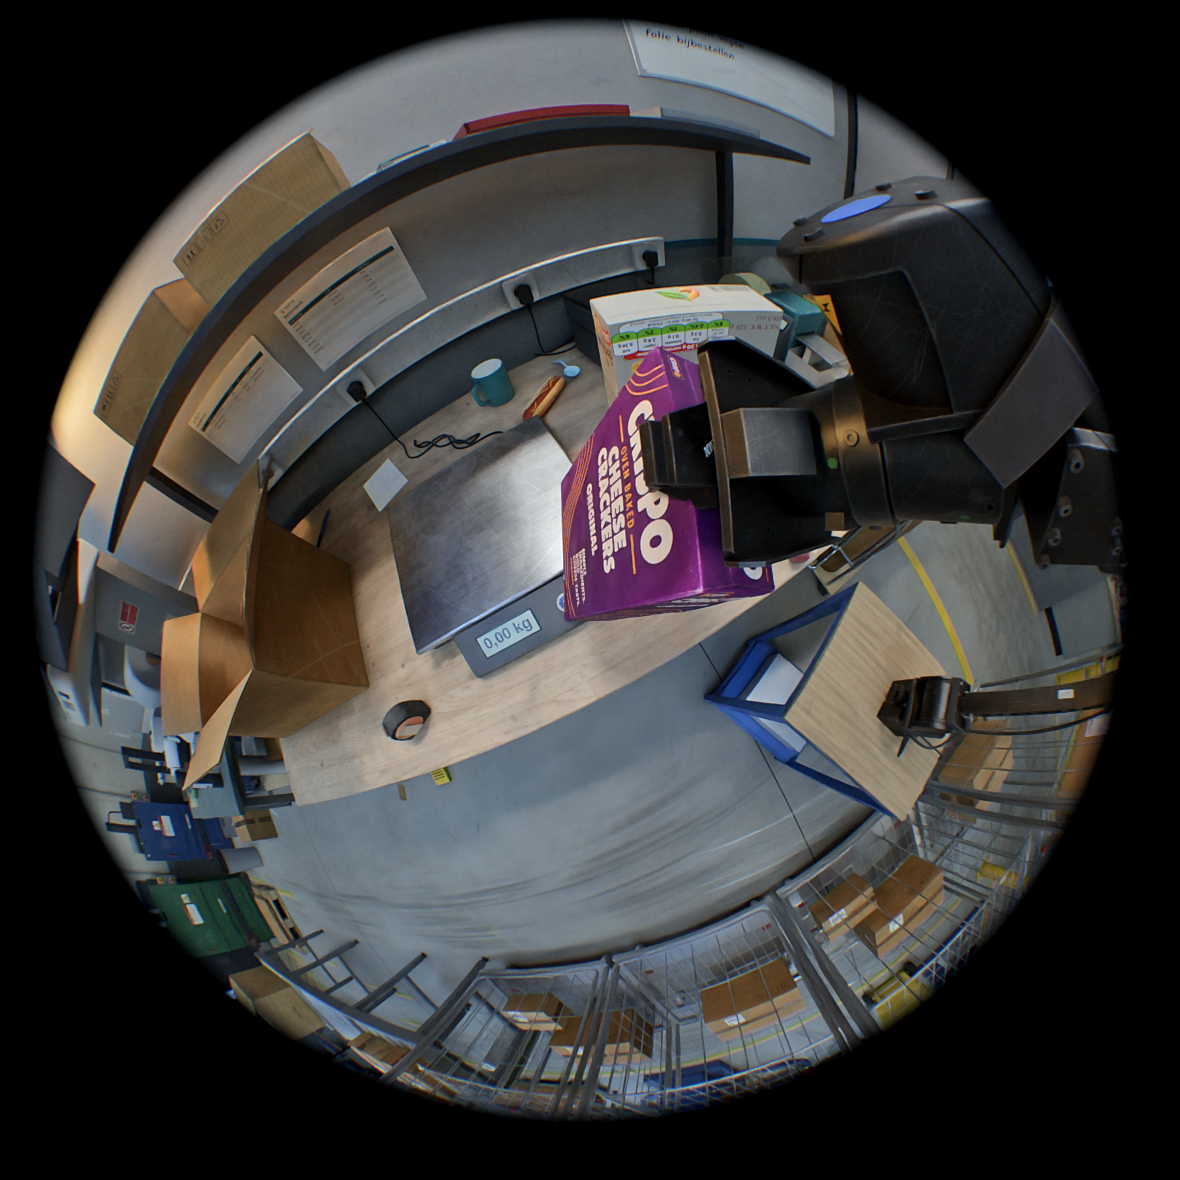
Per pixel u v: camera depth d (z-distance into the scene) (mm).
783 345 488
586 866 969
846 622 459
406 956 726
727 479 100
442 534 491
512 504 482
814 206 365
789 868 764
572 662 435
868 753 359
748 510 107
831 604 569
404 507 535
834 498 92
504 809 1124
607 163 290
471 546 470
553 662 440
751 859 838
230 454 429
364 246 289
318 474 674
